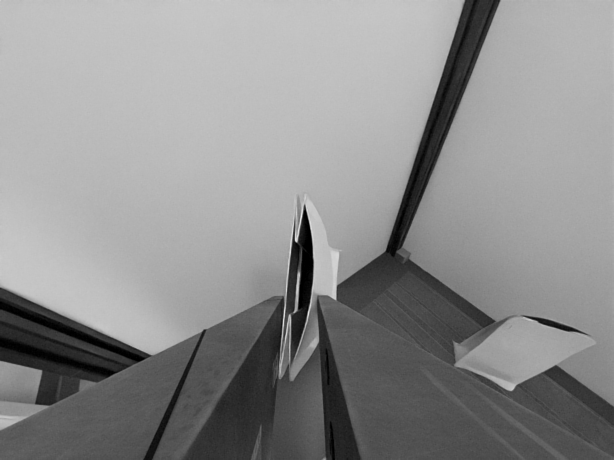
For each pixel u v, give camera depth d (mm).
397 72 254
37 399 972
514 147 295
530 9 231
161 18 124
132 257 195
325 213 332
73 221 155
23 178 128
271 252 309
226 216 230
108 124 137
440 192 417
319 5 168
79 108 126
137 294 220
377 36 212
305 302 255
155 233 195
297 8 160
